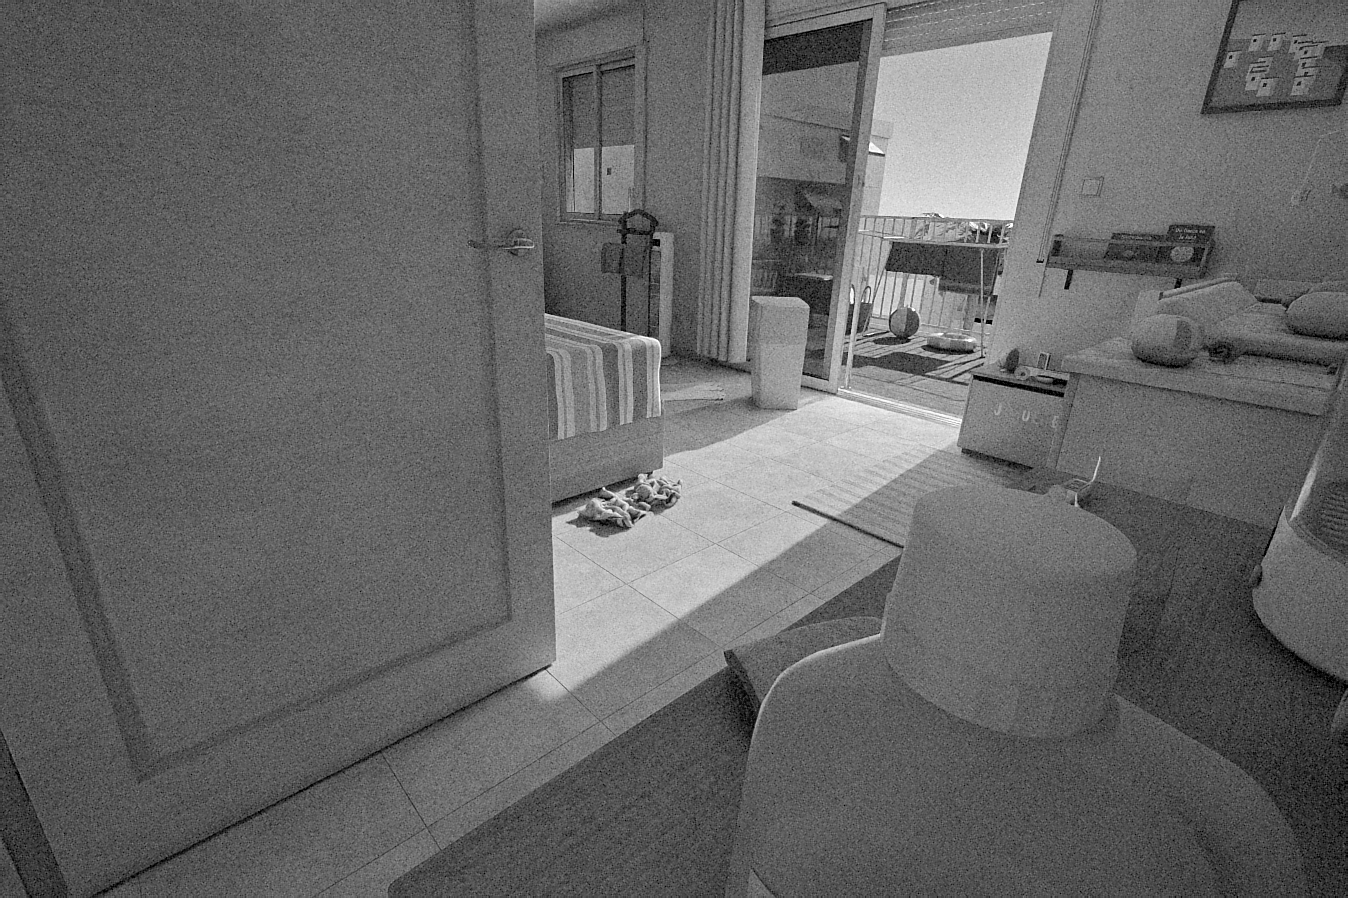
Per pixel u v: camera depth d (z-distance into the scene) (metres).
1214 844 0.160
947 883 0.146
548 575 1.519
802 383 4.304
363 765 1.307
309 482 1.094
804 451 3.132
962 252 5.680
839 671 0.185
